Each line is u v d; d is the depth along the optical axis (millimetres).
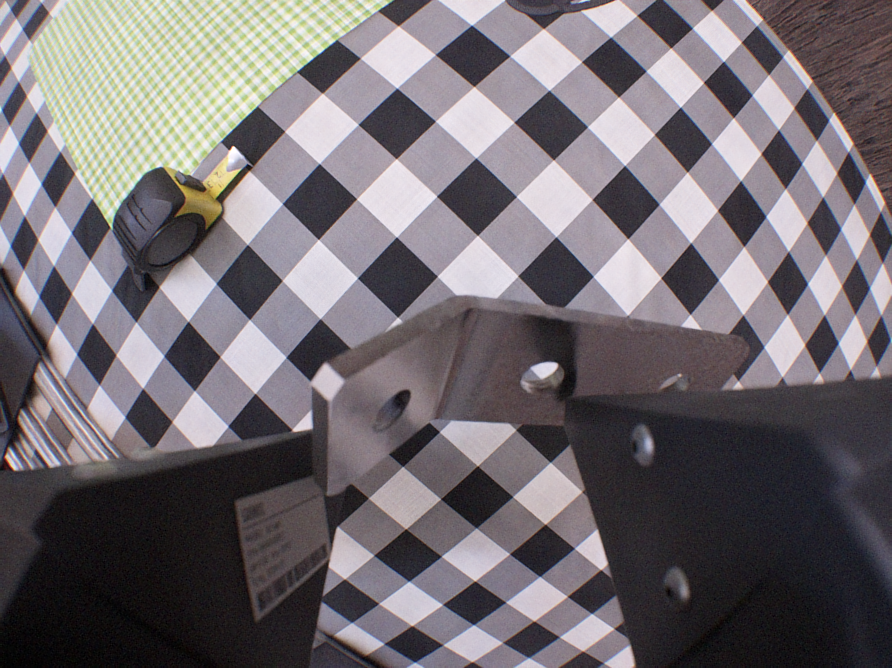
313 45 271
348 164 284
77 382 301
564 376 107
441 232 289
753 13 264
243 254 290
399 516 312
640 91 277
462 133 282
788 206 286
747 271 292
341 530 314
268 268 291
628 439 60
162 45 267
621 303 295
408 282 293
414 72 276
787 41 261
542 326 94
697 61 273
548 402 113
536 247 291
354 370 67
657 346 103
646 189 286
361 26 271
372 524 313
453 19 271
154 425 305
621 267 292
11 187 279
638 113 279
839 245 289
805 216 287
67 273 290
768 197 285
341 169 284
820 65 248
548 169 285
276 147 282
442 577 319
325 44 271
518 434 305
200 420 304
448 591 321
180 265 290
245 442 77
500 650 330
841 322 297
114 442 307
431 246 290
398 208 287
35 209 282
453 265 292
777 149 280
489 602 323
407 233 289
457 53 274
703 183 285
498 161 284
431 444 306
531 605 324
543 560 318
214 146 279
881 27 160
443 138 282
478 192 286
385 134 281
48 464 289
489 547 316
